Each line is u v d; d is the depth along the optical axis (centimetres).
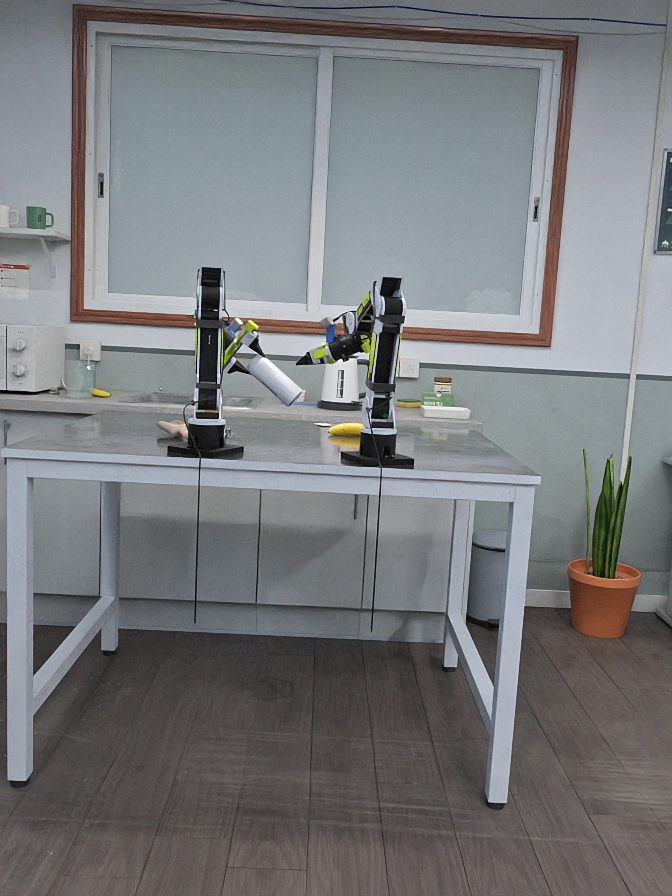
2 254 350.4
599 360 360.6
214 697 266.5
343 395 321.6
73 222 347.1
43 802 204.3
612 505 352.0
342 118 347.2
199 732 243.3
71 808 202.4
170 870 181.6
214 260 358.0
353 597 314.4
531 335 357.4
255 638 318.6
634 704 278.4
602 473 367.7
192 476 198.8
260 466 197.6
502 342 356.9
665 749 248.4
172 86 347.6
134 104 348.4
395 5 337.9
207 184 353.5
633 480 368.4
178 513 308.8
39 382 318.9
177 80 347.3
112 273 358.2
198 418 203.3
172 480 198.9
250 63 346.8
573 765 236.1
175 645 307.5
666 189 350.2
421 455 221.5
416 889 179.8
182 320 353.9
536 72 345.8
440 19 339.7
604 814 212.3
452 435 269.7
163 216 355.1
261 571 312.5
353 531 310.8
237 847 190.8
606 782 227.9
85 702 258.3
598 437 365.4
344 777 223.1
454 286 357.8
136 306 354.5
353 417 300.6
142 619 321.2
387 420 210.0
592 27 341.0
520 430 364.4
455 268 356.7
